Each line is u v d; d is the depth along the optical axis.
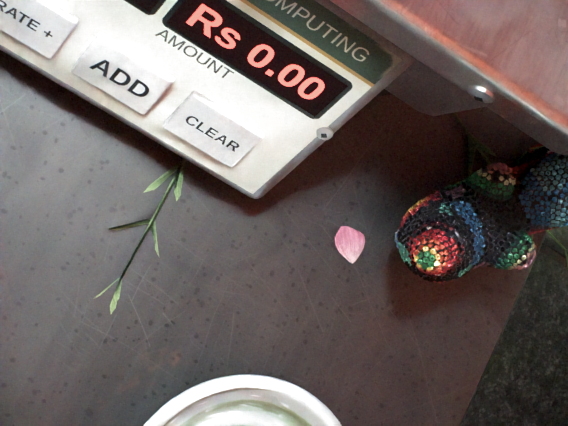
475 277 0.482
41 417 0.412
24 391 0.410
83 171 0.419
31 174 0.412
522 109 0.348
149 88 0.386
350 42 0.360
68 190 0.417
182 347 0.433
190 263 0.434
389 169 0.467
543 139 0.362
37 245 0.412
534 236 0.494
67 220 0.416
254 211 0.444
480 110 0.484
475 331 0.482
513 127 0.490
